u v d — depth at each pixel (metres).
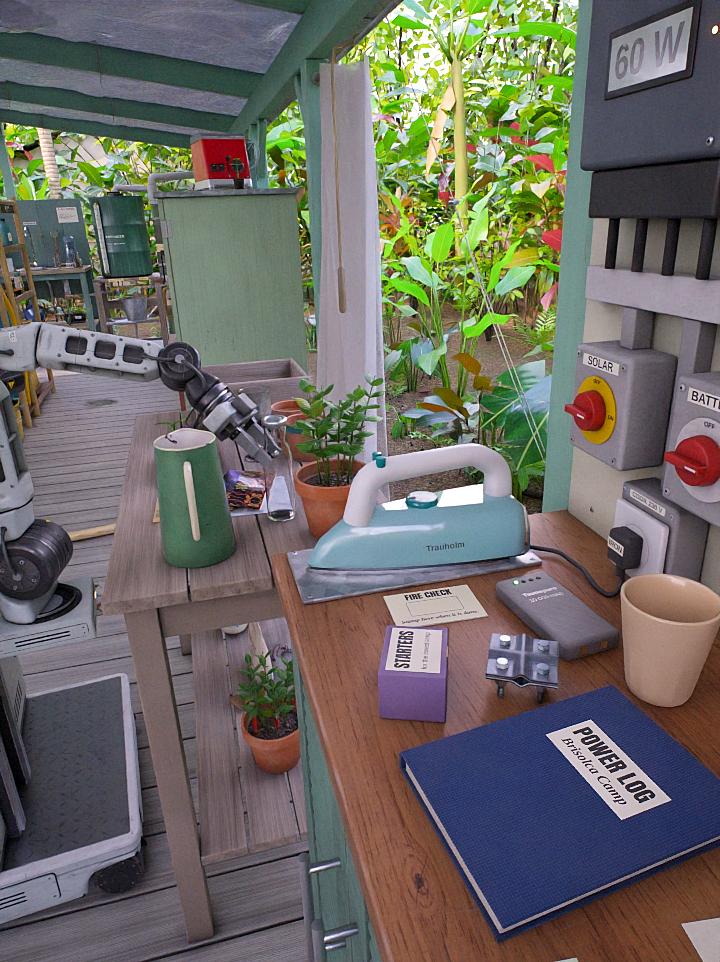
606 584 0.804
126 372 1.190
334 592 0.798
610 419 0.758
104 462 3.956
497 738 0.549
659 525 0.712
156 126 6.500
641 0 0.627
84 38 3.475
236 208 2.569
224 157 2.695
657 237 0.736
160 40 3.384
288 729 1.416
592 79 0.712
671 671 0.582
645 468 0.806
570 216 0.909
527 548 0.847
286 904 1.385
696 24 0.566
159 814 1.606
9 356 1.101
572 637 0.672
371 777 0.543
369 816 0.509
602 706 0.579
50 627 1.232
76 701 1.751
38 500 3.452
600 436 0.781
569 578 0.820
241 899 1.398
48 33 3.397
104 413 4.963
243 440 1.167
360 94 2.020
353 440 1.131
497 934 0.420
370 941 0.603
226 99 4.805
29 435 4.518
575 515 0.975
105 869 1.382
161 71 3.857
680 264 0.707
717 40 0.549
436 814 0.484
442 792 0.501
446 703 0.610
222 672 1.749
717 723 0.585
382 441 2.406
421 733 0.587
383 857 0.476
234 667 1.766
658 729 0.552
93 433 4.506
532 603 0.732
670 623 0.558
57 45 3.692
